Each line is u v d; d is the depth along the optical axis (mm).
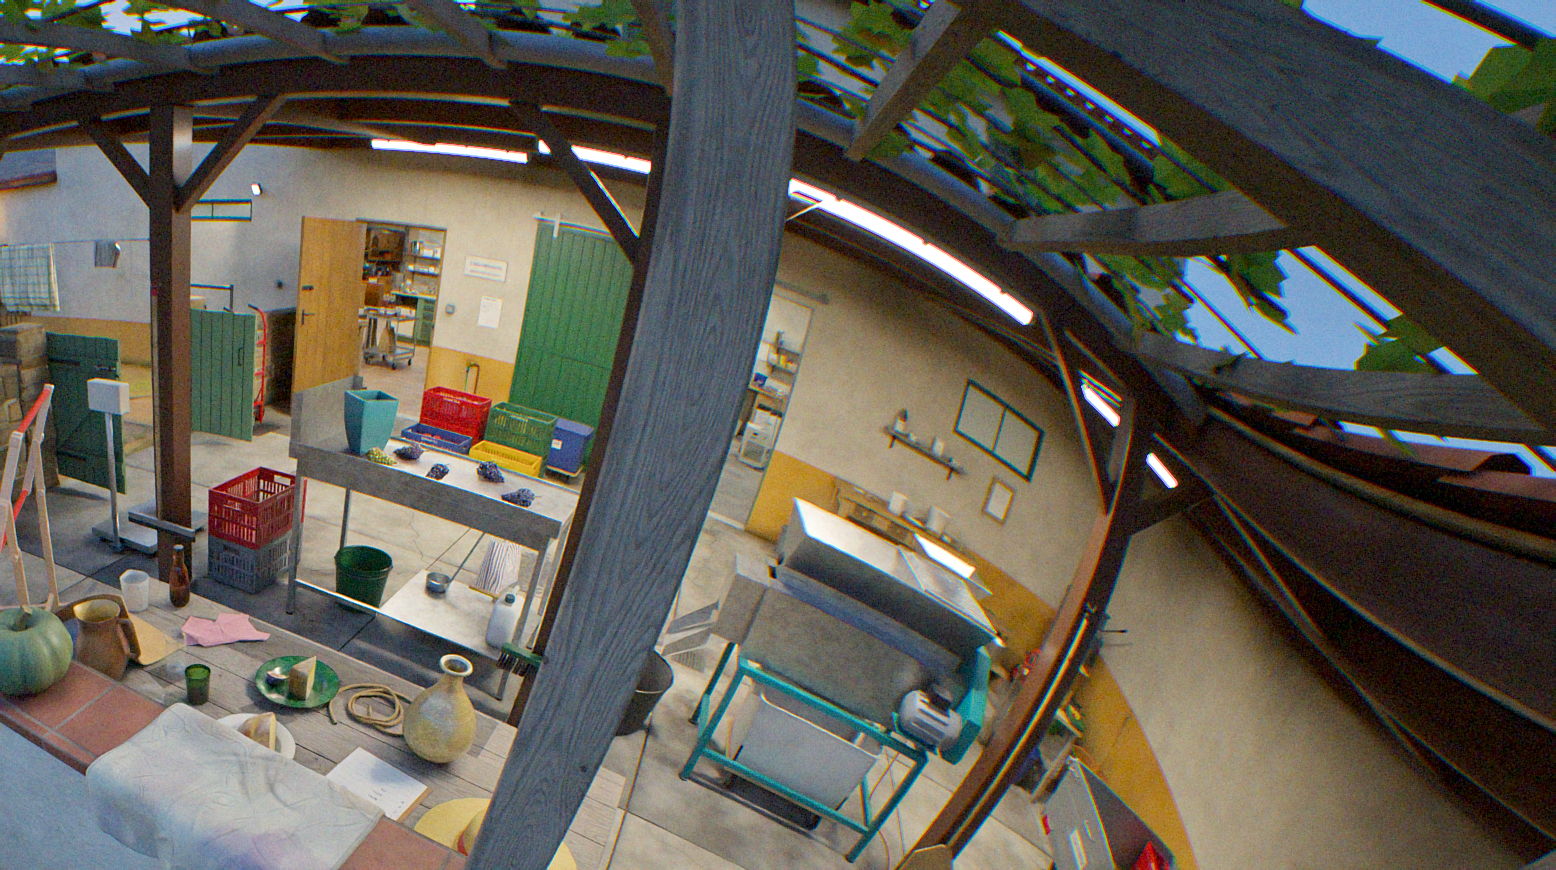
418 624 3225
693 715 3068
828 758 2327
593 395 5504
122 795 1252
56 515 4566
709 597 4174
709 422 486
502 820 873
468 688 3211
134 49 1530
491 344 5853
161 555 3624
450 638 3147
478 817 1441
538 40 1175
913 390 3612
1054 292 669
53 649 1400
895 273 3127
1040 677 1343
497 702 3138
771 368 7987
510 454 4947
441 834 1521
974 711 1721
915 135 2116
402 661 3354
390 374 8619
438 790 1642
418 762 1714
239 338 5156
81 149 6844
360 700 1895
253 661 2015
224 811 1226
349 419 3069
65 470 4954
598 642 666
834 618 2074
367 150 5293
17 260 6942
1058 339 765
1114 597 2621
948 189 699
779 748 2464
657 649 3594
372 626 3586
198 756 1333
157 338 2812
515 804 846
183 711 1424
